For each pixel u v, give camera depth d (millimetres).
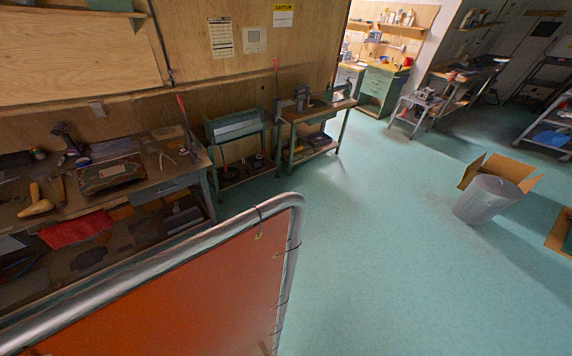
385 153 3532
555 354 1684
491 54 4887
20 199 1362
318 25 2452
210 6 1778
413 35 3799
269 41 2225
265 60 2319
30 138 1627
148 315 294
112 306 244
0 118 1501
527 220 2611
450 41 3744
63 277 1710
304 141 3309
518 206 2774
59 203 1361
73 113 1672
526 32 4921
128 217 2142
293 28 2297
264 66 2352
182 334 389
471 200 2397
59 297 1793
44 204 1280
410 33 3822
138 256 1891
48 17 1363
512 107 5120
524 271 2137
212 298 377
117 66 1643
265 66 2359
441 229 2450
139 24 1585
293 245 444
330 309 1795
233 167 2755
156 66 1777
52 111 1606
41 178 1513
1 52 1348
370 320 1749
